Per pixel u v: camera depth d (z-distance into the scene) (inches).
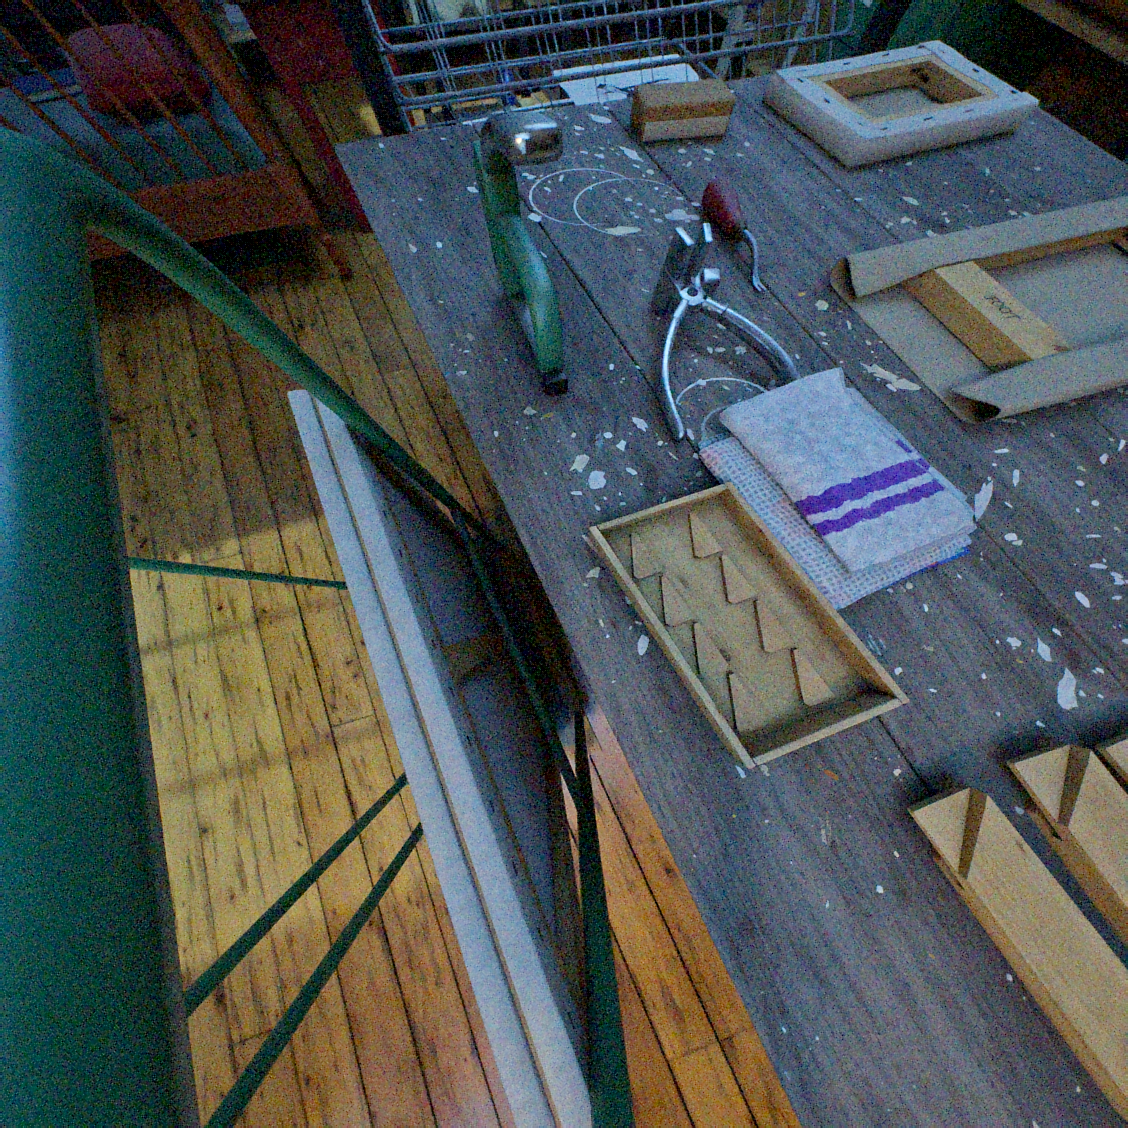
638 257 11.65
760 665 7.63
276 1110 27.57
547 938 8.12
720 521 8.62
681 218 12.19
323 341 50.44
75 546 2.49
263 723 35.71
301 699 36.38
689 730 7.46
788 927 6.49
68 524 2.51
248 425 46.19
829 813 7.02
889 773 7.23
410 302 11.02
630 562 8.30
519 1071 6.67
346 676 37.08
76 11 52.97
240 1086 10.82
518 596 32.92
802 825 6.96
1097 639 8.04
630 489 9.13
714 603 8.02
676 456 9.42
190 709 36.08
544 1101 6.61
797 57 62.59
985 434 9.66
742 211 12.34
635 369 10.28
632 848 33.07
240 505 42.81
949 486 8.41
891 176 12.94
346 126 65.64
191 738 35.29
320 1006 29.38
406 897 31.56
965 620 8.16
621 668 7.82
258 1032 28.90
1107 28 36.00
